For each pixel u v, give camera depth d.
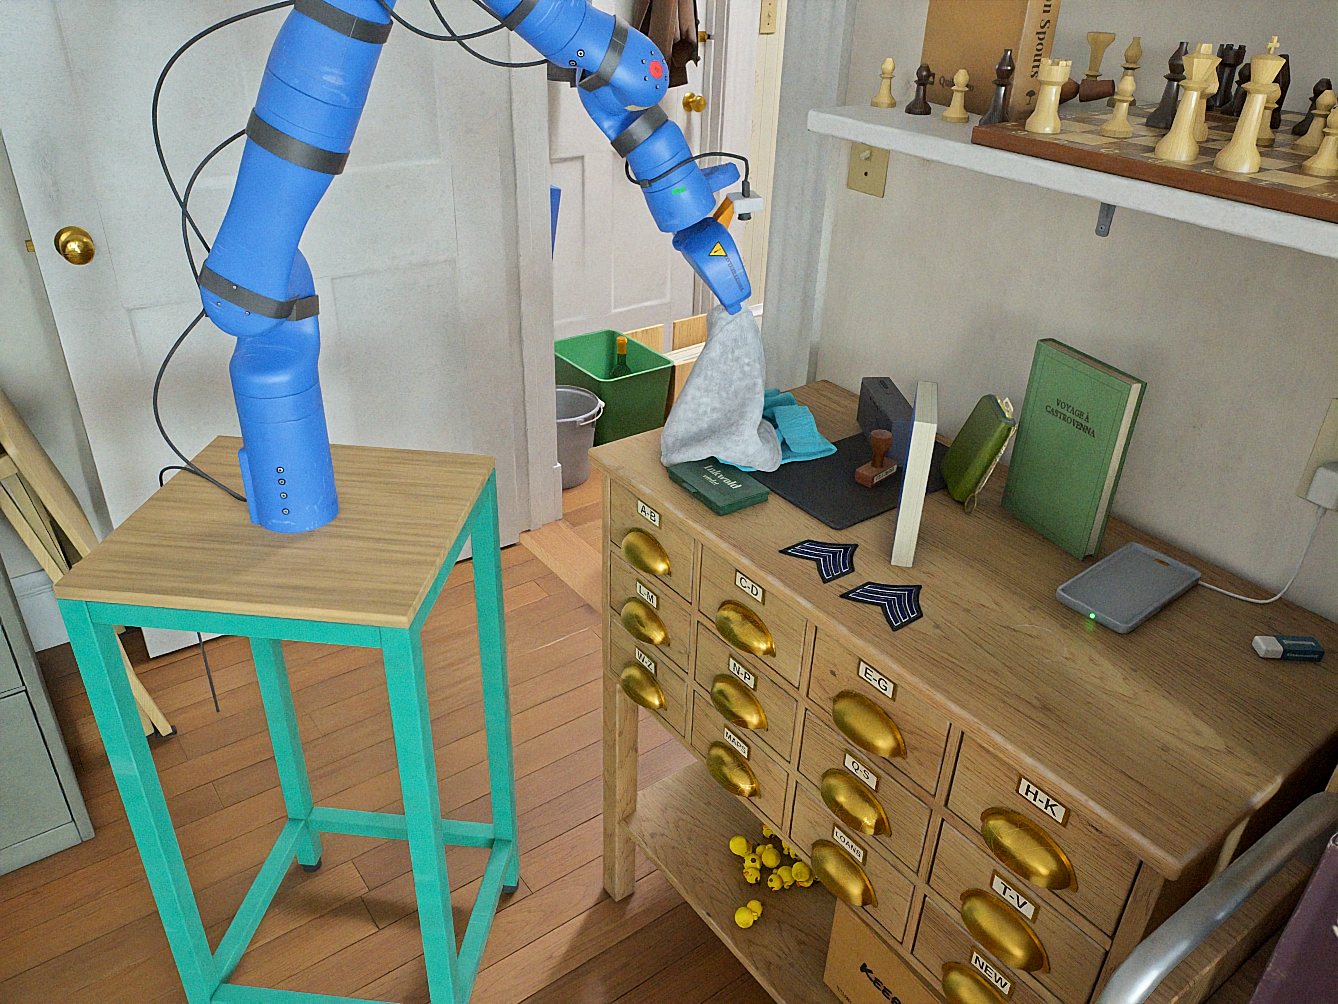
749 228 3.724
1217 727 0.916
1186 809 0.830
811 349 1.606
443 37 0.948
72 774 1.764
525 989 1.609
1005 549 1.167
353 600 1.076
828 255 1.541
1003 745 0.893
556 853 1.843
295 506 1.171
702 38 3.364
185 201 1.036
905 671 0.973
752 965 1.436
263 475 1.152
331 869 1.797
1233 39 1.013
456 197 2.215
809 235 1.541
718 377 1.291
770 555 1.140
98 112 1.784
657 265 3.664
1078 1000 0.927
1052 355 1.129
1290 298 1.037
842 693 1.078
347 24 0.902
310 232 2.069
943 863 1.026
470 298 2.337
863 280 1.499
